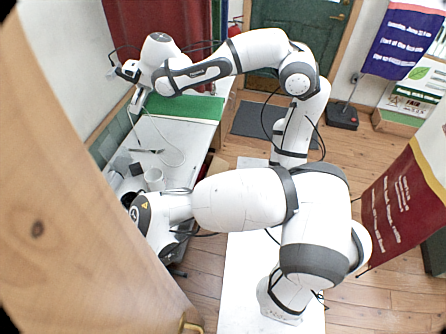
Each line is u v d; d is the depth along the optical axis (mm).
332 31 2138
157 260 297
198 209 400
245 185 349
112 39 926
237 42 646
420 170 1125
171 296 403
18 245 93
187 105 1444
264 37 623
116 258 189
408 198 1166
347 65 2352
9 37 72
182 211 596
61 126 111
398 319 1355
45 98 97
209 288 1472
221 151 2216
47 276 113
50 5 659
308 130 814
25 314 96
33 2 588
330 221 329
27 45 81
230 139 2322
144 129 1310
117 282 196
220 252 1622
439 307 1377
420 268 1570
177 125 1341
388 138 2445
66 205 123
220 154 2192
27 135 92
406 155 1309
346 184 392
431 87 2128
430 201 1027
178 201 592
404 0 1577
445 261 1364
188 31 834
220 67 653
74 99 889
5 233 85
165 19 816
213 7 902
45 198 107
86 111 973
